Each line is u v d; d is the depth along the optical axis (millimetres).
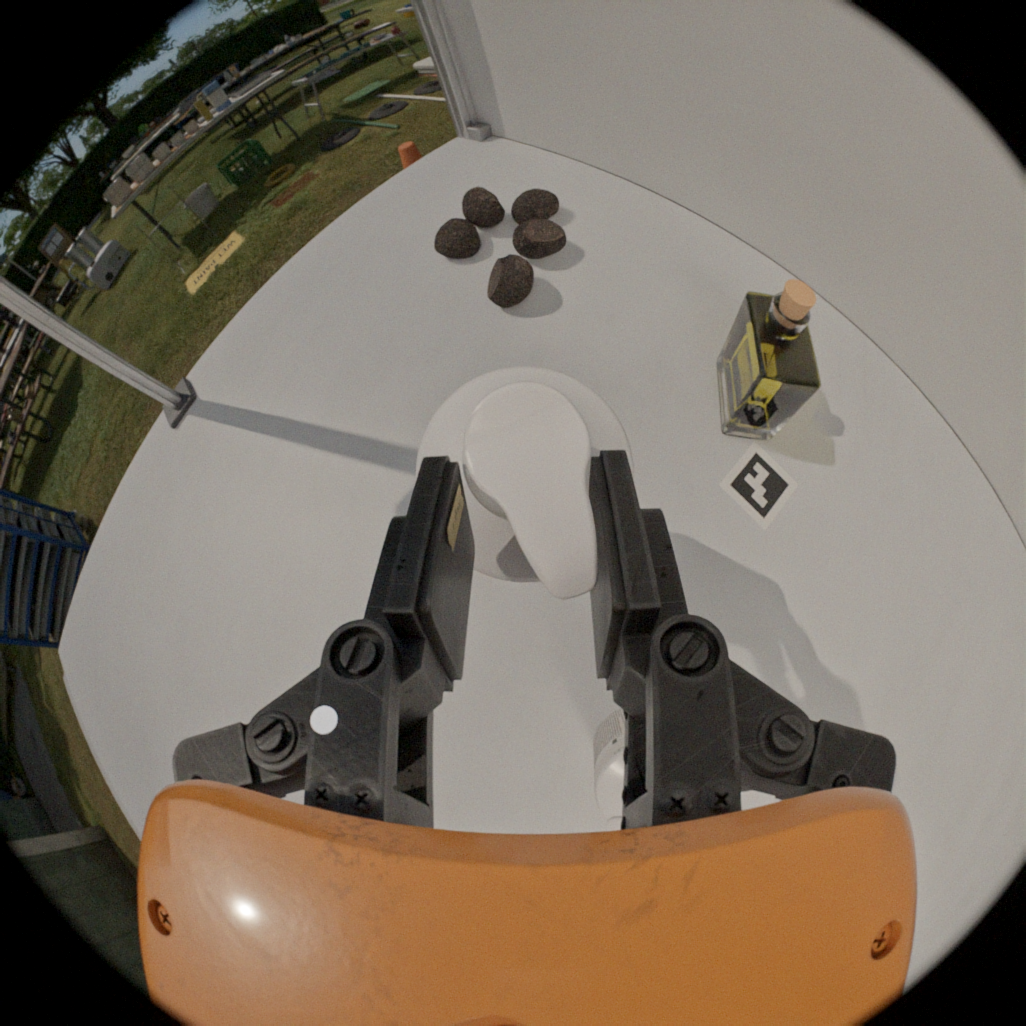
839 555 330
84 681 434
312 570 399
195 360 1612
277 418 444
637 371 392
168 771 378
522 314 423
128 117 2613
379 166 1727
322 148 1901
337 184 1751
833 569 328
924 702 277
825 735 52
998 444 260
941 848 209
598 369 398
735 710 51
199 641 405
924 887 195
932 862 207
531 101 401
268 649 390
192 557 429
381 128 1873
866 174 200
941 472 321
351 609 385
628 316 406
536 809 325
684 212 429
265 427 445
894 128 128
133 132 3095
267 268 1661
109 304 2093
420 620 68
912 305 273
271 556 410
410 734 73
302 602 394
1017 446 229
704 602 343
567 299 420
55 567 1137
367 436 419
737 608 337
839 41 84
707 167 346
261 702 379
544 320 418
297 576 400
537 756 336
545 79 346
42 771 1373
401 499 399
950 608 291
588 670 346
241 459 442
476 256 451
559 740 337
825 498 342
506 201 468
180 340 1649
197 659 401
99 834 1108
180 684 399
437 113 1794
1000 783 202
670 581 74
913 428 336
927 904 177
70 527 1325
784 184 291
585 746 332
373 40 1691
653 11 170
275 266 1651
